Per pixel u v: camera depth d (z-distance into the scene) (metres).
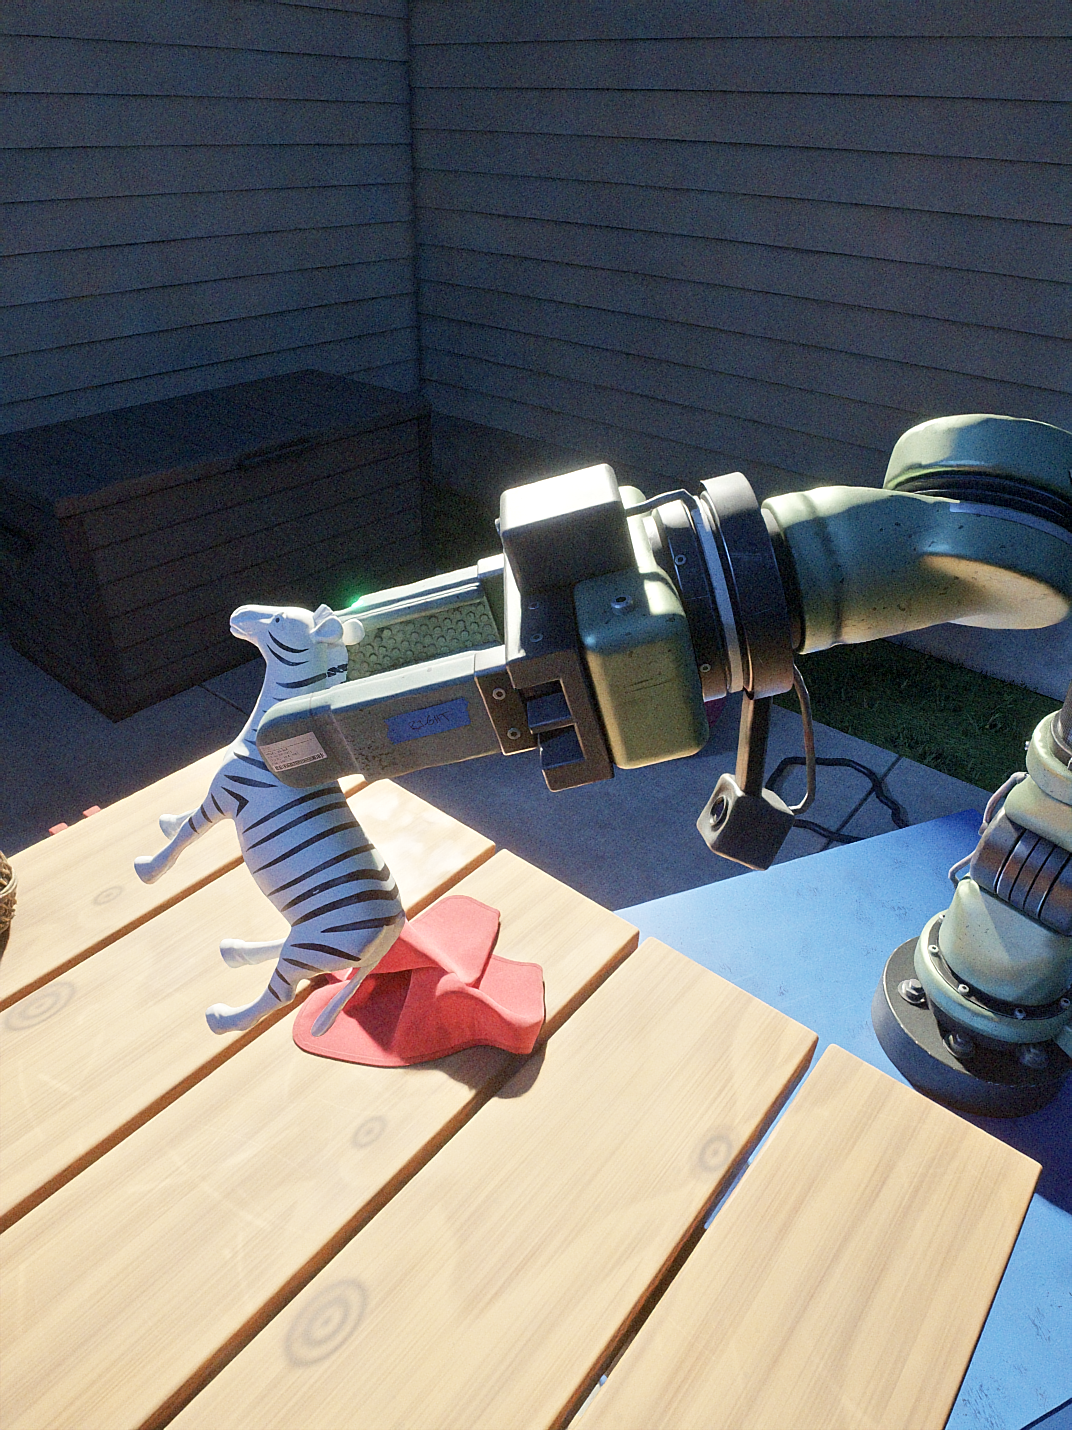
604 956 0.662
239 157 2.550
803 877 0.988
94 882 0.708
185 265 2.549
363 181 2.889
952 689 2.403
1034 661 2.391
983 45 1.910
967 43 1.927
